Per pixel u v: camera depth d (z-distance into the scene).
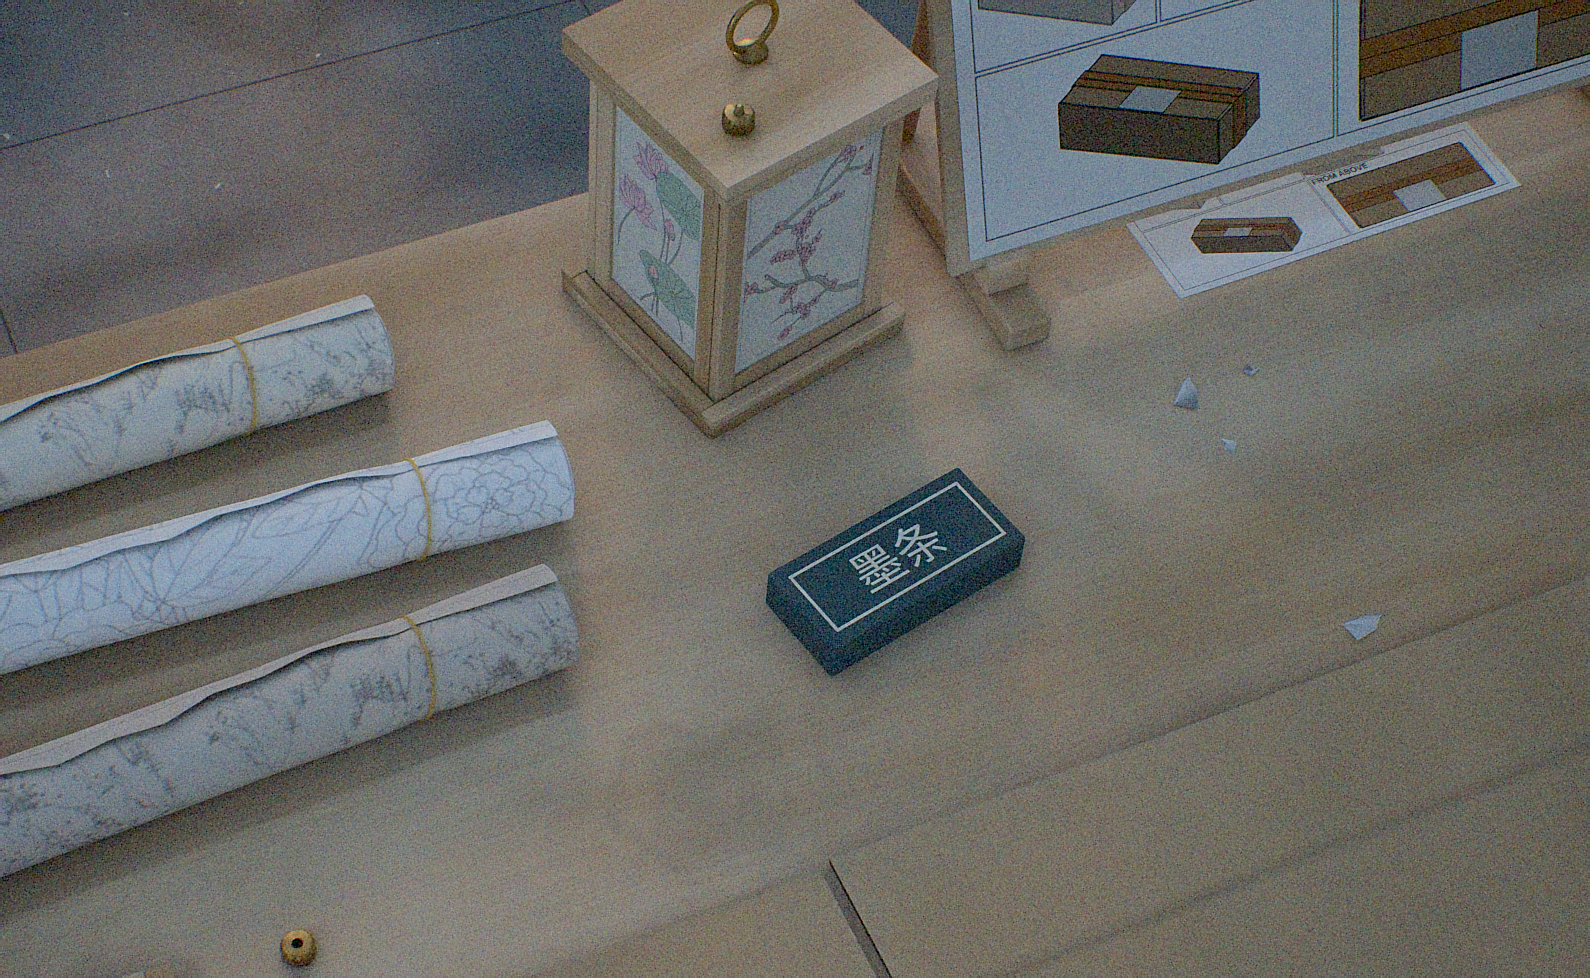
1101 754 1.244
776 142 1.227
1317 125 1.427
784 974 1.157
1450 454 1.366
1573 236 1.464
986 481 1.335
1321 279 1.432
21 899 1.162
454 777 1.213
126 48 2.581
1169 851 1.206
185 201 2.468
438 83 2.581
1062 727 1.251
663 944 1.162
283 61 2.584
